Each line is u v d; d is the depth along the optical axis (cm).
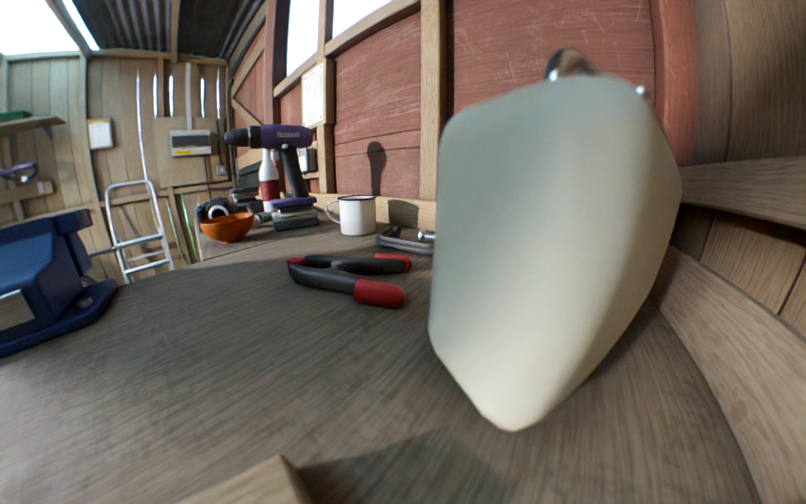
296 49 76.2
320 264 25.4
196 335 13.4
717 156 11.4
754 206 5.7
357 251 34.2
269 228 50.4
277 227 46.1
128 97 84.3
